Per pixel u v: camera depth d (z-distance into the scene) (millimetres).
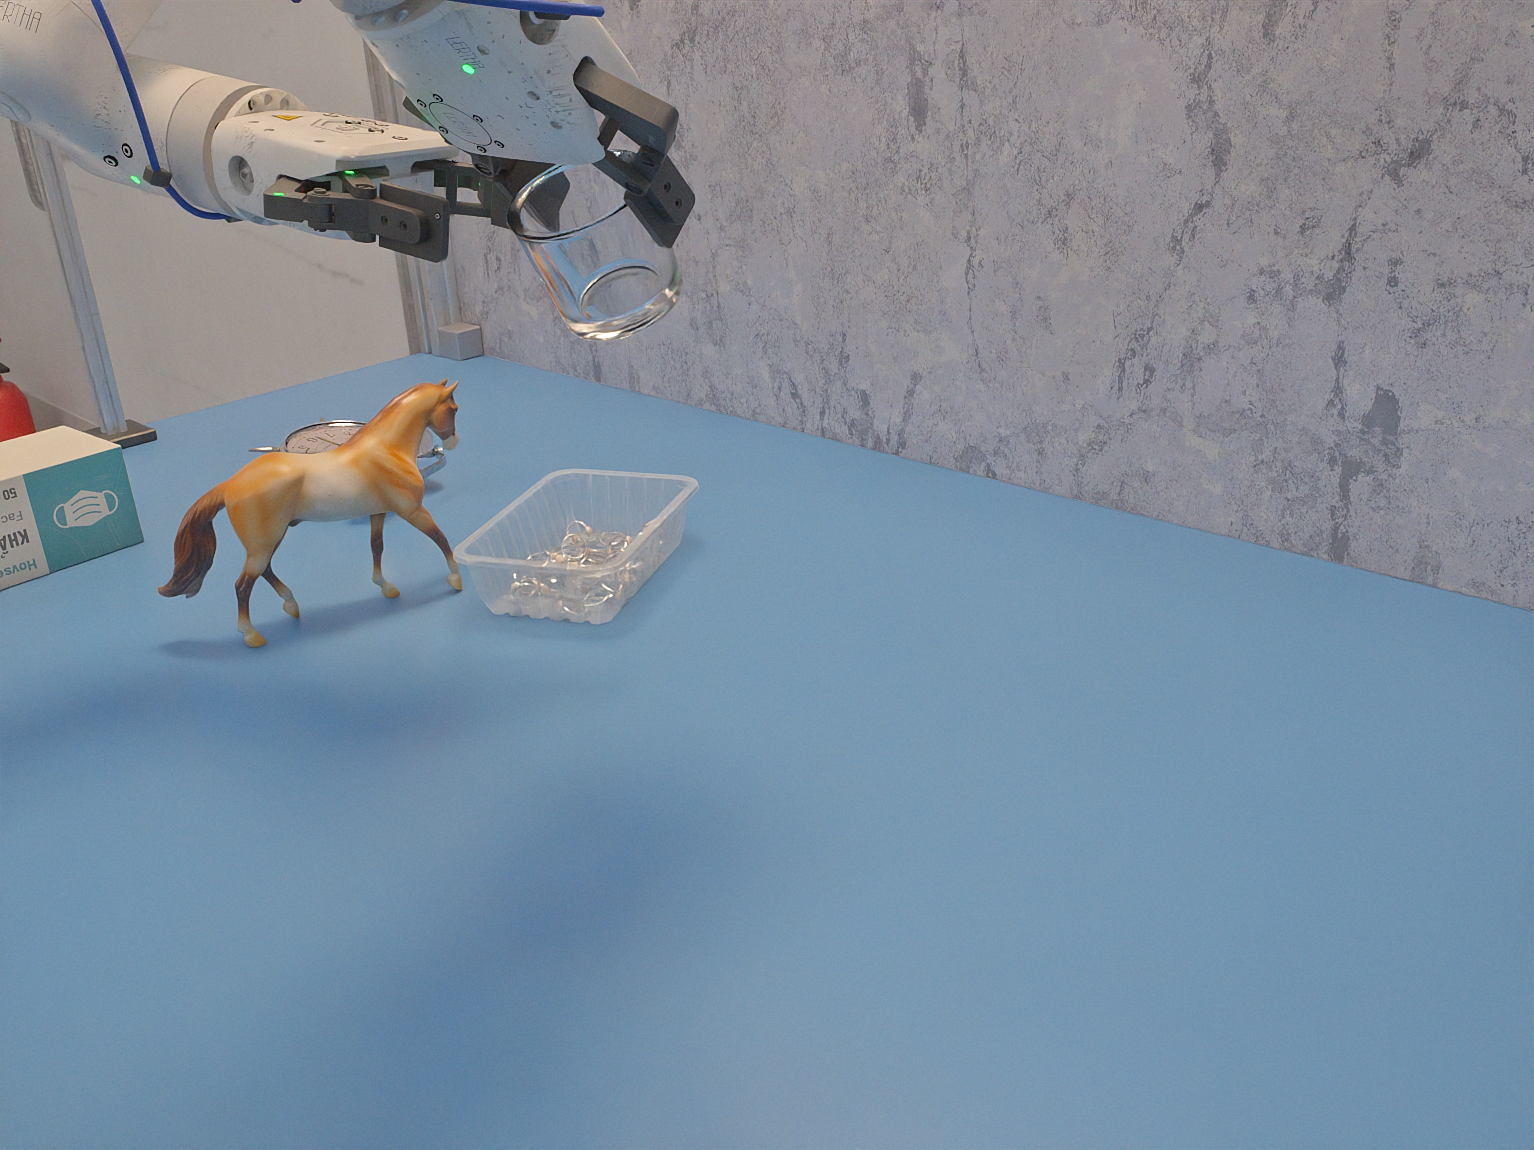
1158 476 1072
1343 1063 551
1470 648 866
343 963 634
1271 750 767
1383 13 854
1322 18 880
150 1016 607
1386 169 883
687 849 704
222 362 2366
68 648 954
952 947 626
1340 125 893
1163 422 1054
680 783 762
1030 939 629
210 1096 561
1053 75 1021
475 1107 549
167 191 759
